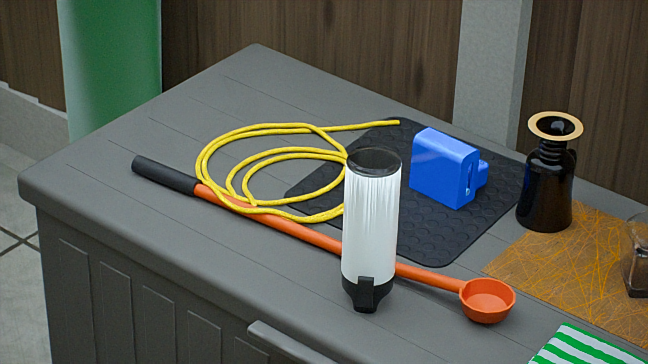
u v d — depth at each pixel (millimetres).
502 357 1784
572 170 1964
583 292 1893
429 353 1787
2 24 3039
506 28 2164
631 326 1838
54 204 2060
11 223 2977
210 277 1906
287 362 1896
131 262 2026
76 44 2647
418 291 1886
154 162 2075
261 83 2319
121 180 2082
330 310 1851
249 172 2094
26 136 3153
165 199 2046
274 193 2065
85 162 2118
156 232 1980
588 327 1835
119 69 2659
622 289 1900
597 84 2150
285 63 2374
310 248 1959
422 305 1864
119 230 1990
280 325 1848
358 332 1816
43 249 2158
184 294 1978
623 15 2073
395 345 1798
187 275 1930
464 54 2237
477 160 2022
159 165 2069
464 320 1841
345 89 2310
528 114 2255
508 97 2218
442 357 1780
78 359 2226
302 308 1853
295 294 1876
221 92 2293
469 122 2291
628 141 2154
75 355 2226
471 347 1798
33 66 3052
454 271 1925
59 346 2251
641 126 2130
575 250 1968
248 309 1876
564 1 2126
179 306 1998
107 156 2133
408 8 2325
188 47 2704
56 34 2949
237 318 1924
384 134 2195
